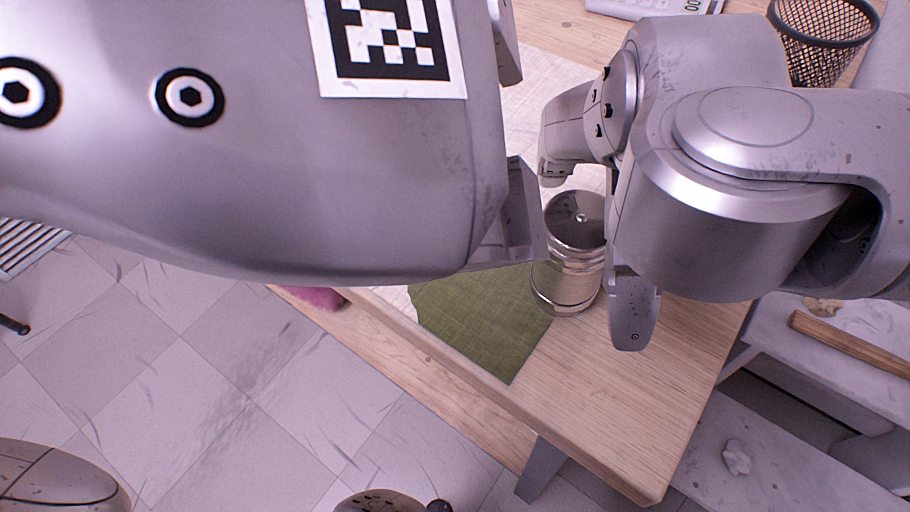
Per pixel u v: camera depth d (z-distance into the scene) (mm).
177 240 67
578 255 297
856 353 730
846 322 775
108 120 61
